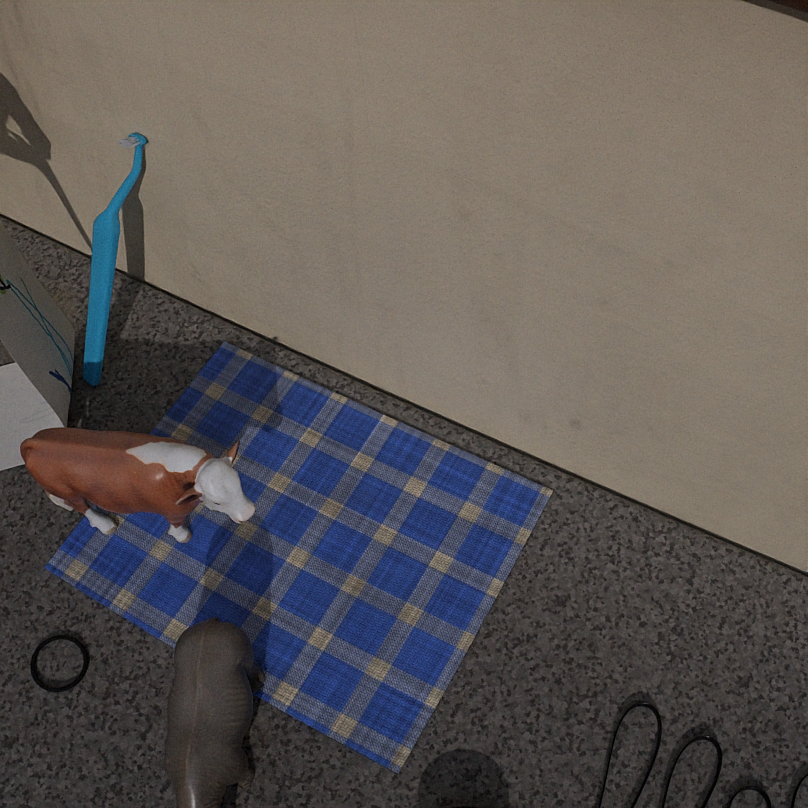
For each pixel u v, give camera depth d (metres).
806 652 0.495
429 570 0.528
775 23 0.311
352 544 0.538
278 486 0.561
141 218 0.609
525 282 0.471
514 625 0.510
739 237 0.385
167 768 0.420
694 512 0.541
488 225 0.455
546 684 0.489
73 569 0.526
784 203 0.362
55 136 0.590
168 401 0.600
